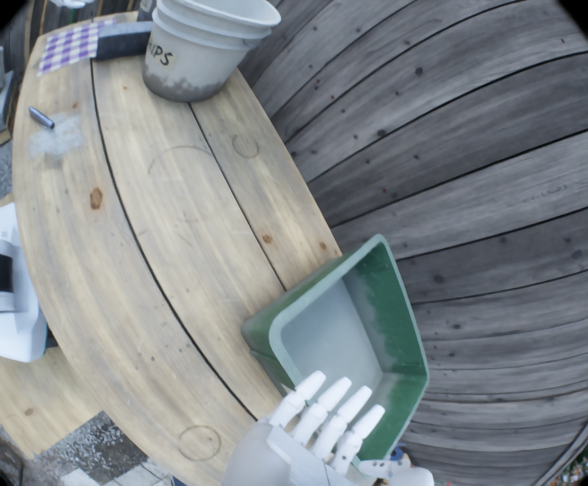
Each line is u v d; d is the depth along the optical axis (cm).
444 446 70.7
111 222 28.7
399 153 43.7
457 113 31.1
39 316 41.0
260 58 52.4
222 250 40.0
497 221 34.4
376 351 57.7
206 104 43.4
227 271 39.8
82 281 24.3
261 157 49.9
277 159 52.8
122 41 25.6
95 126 27.4
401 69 33.4
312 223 55.1
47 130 20.3
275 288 45.1
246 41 28.3
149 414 25.3
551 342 28.8
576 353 21.5
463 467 65.6
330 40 38.3
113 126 29.9
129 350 26.7
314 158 59.1
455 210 40.4
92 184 27.0
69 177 24.2
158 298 31.5
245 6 30.4
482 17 14.6
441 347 56.0
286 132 60.7
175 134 37.9
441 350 56.3
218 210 41.1
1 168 41.1
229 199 42.9
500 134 26.8
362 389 16.2
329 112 49.5
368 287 51.9
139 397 25.3
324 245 56.0
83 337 22.5
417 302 56.5
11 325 28.5
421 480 6.3
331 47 39.3
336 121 49.6
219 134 44.2
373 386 56.1
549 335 29.3
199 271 36.7
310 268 51.7
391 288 48.0
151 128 34.9
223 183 42.8
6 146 41.3
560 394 24.7
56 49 16.3
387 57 33.6
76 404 55.4
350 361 52.5
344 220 61.9
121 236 29.5
